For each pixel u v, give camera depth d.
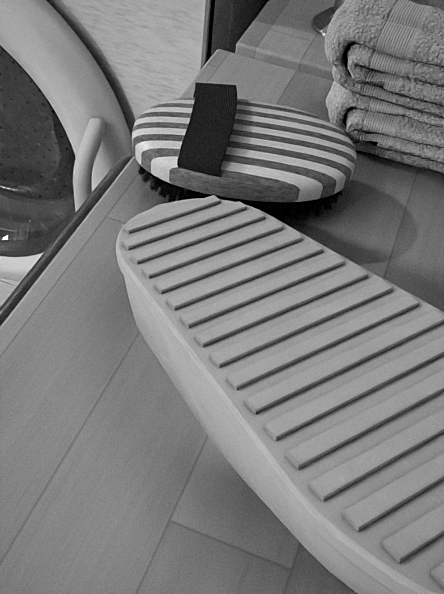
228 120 0.408
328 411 0.235
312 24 0.642
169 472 0.319
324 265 0.305
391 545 0.191
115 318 0.374
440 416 0.229
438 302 0.403
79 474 0.315
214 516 0.308
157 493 0.312
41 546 0.292
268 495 0.244
